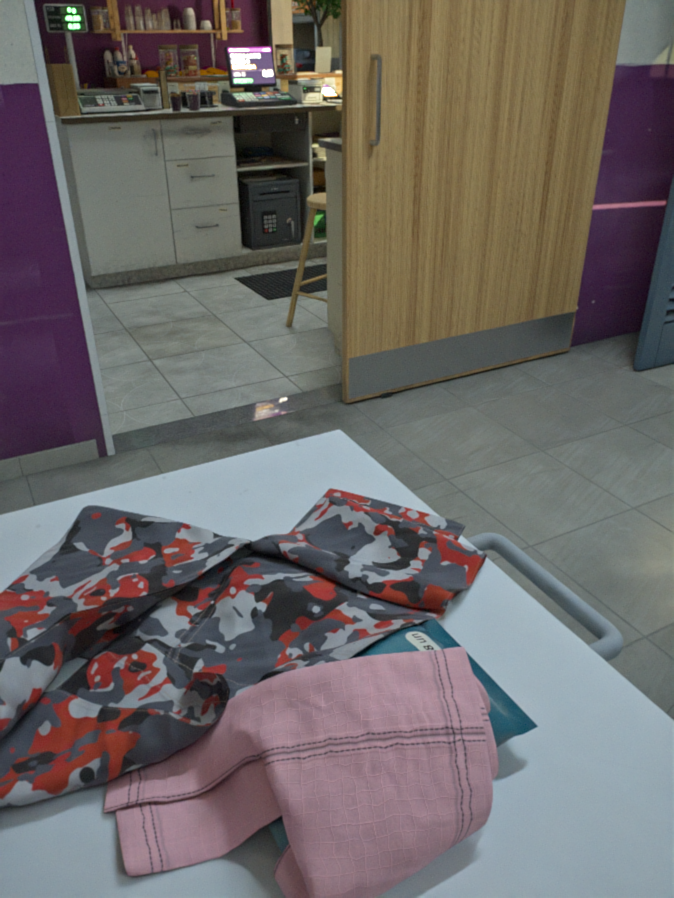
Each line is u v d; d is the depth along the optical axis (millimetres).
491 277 2864
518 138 2641
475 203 2676
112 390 2959
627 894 359
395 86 2335
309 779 365
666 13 2773
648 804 401
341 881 341
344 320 2648
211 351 3326
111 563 581
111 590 547
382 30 2236
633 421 2672
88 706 454
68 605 540
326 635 503
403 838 355
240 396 2896
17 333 2172
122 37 6907
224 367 3158
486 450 2491
